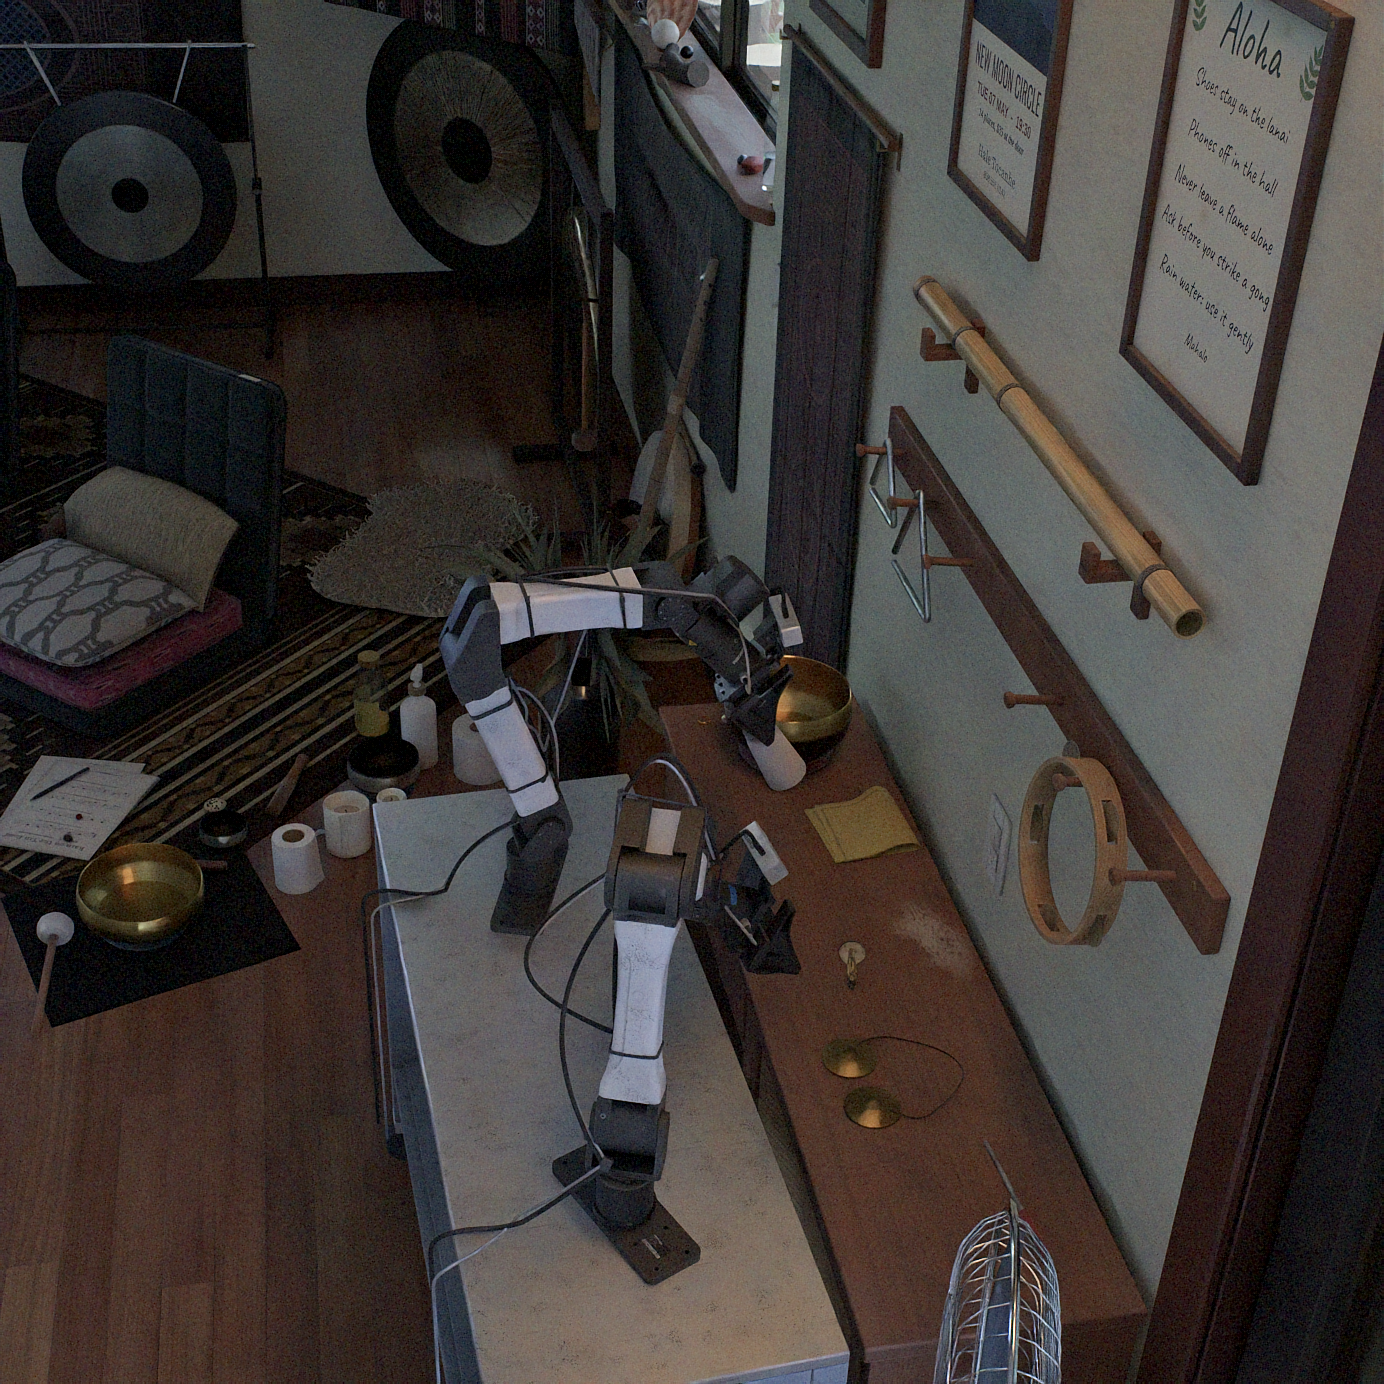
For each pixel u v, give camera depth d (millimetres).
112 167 5462
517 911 2525
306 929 3532
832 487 3100
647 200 4603
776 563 3525
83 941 3477
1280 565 1692
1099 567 1940
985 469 2431
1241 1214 1866
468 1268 2043
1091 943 2023
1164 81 1816
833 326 3019
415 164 5677
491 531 4760
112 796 3826
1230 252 1727
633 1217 2077
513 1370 1937
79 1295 2825
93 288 5890
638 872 1997
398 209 5805
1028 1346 2072
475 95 5430
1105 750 2064
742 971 2502
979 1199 2183
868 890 2645
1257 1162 1828
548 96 5292
